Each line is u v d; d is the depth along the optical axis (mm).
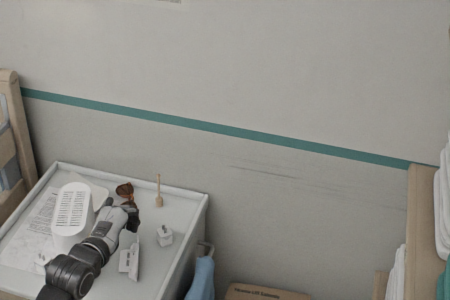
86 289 995
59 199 1234
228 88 1310
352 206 1415
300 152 1361
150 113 1417
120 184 1559
